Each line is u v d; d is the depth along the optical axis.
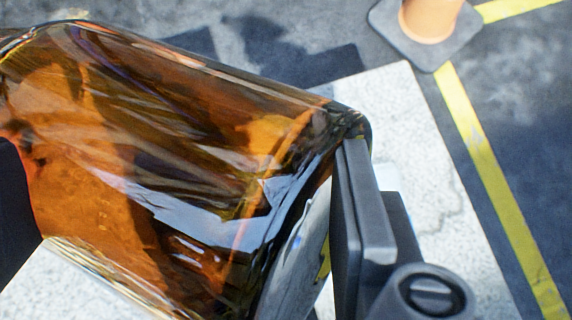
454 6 1.090
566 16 1.269
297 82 1.206
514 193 1.130
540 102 1.197
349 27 1.252
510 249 1.093
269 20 1.256
